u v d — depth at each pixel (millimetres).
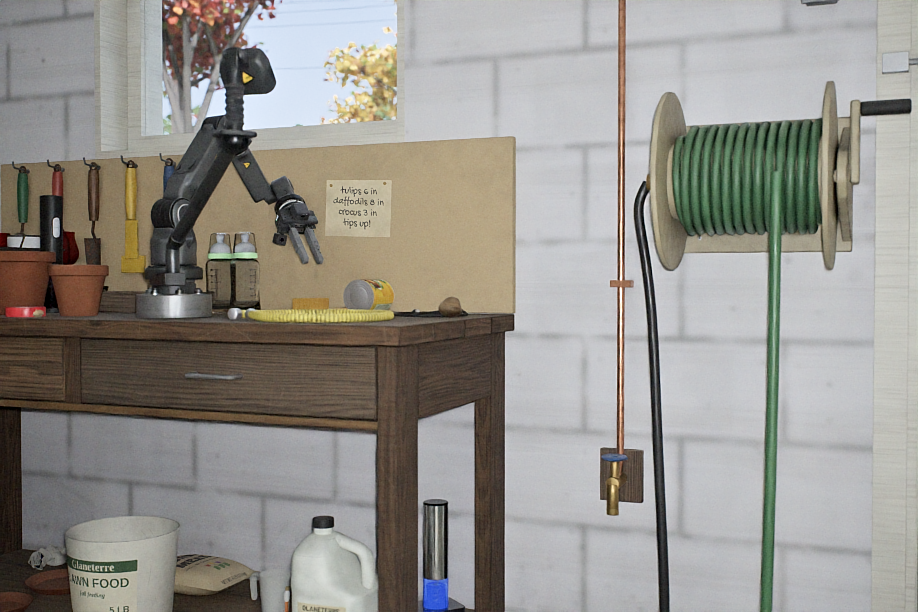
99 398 2042
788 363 2062
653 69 2153
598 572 2223
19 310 2119
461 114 2321
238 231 2535
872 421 2004
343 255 2423
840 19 2010
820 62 2026
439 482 2363
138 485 2696
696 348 2131
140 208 2648
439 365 1952
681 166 1843
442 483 2360
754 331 2086
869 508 2010
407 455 1828
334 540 1992
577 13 2213
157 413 1991
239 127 1744
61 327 2034
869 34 1990
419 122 2362
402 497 1811
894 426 1974
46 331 2049
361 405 1816
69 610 2314
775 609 2082
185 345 1959
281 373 1878
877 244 1979
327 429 2473
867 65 1993
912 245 1970
